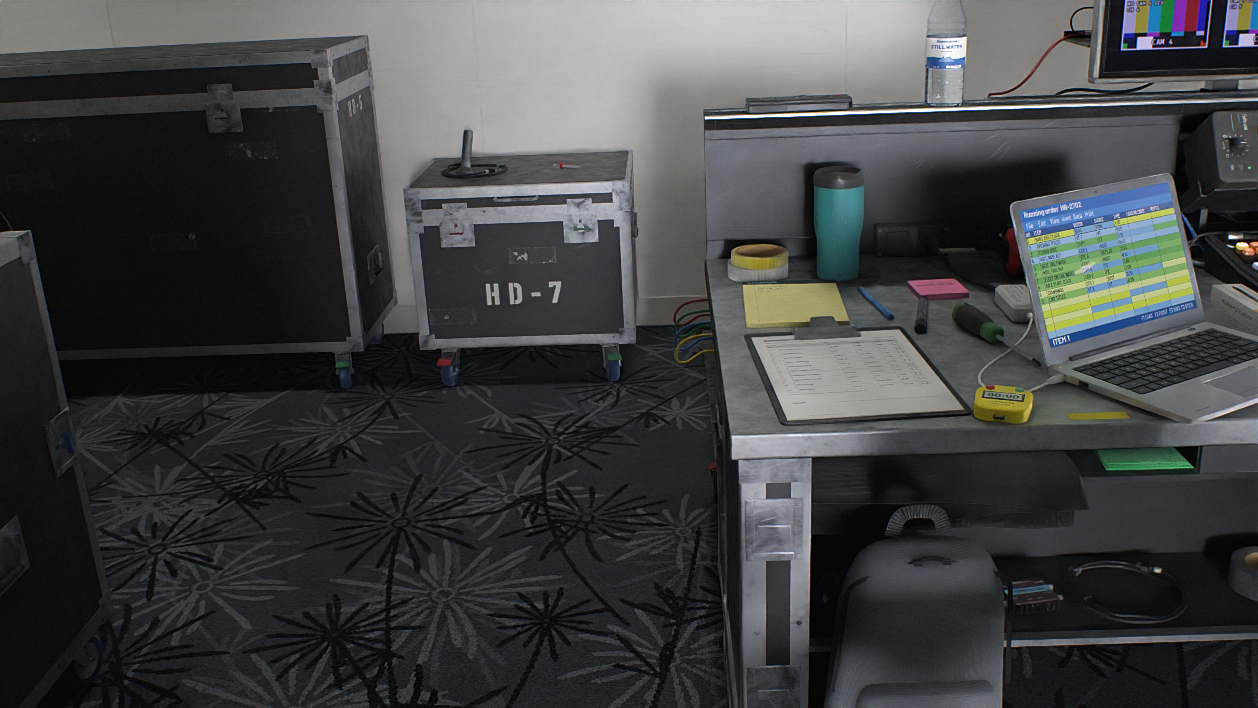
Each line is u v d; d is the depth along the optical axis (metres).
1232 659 2.136
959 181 2.006
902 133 1.981
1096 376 1.433
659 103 3.863
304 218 3.443
